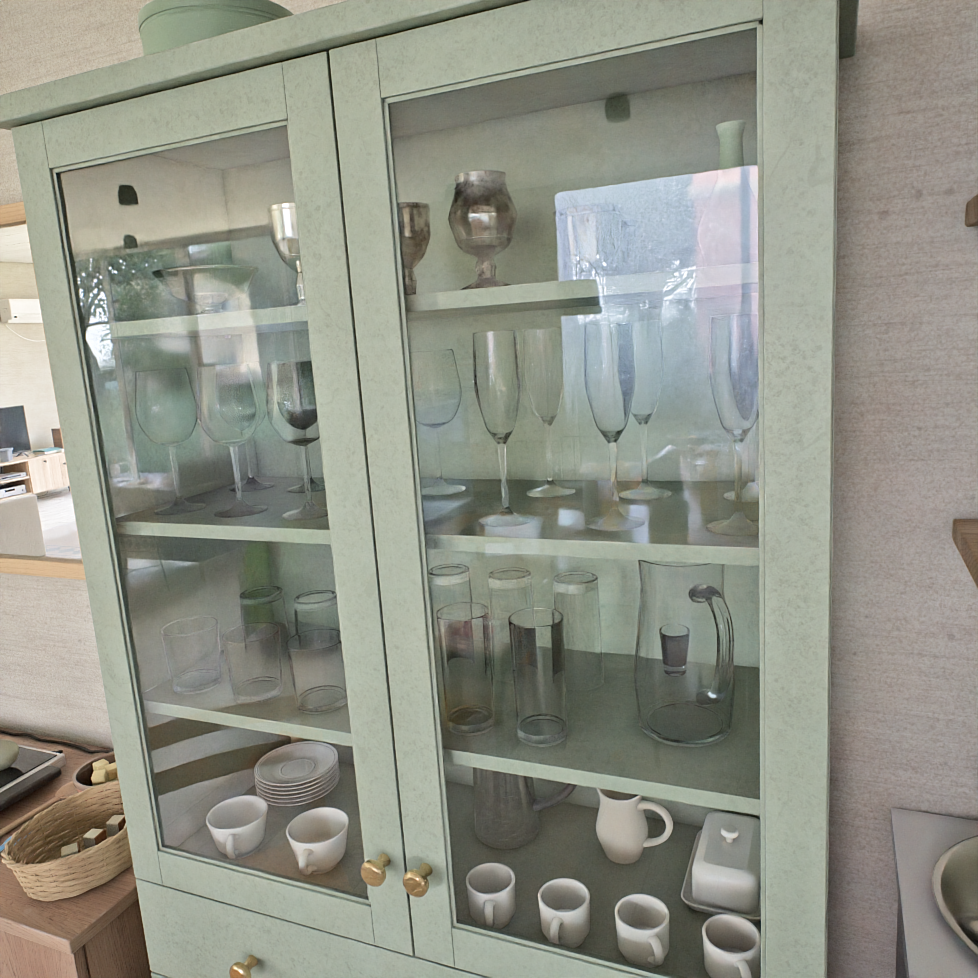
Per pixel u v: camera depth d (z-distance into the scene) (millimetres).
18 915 1226
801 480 705
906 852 1007
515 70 737
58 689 1773
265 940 1098
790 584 726
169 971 1196
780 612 735
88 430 1042
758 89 662
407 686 919
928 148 941
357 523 902
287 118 839
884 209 970
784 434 703
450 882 955
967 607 1019
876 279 988
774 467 712
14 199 1537
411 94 783
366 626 925
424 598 890
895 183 961
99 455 1049
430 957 986
